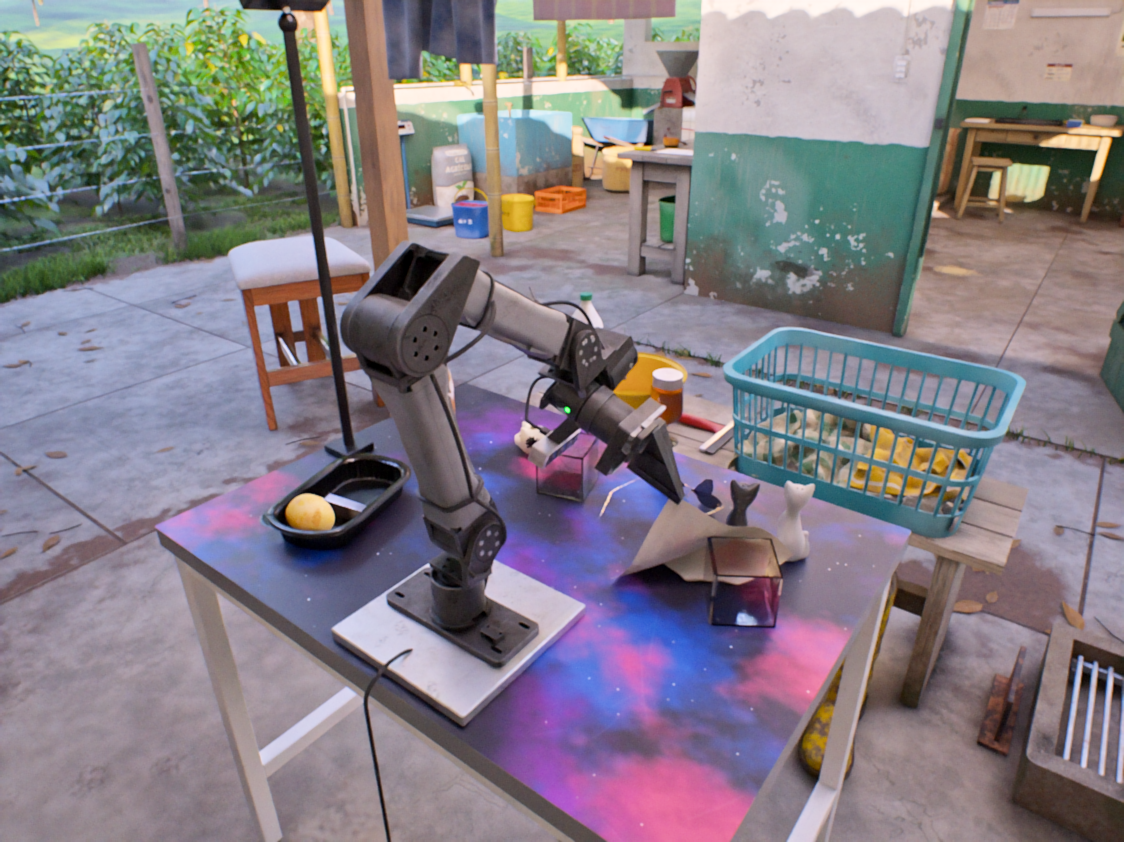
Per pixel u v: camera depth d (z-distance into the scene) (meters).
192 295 4.578
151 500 2.488
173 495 2.516
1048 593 2.055
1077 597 2.039
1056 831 1.423
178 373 3.469
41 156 6.972
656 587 0.956
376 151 2.546
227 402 3.182
